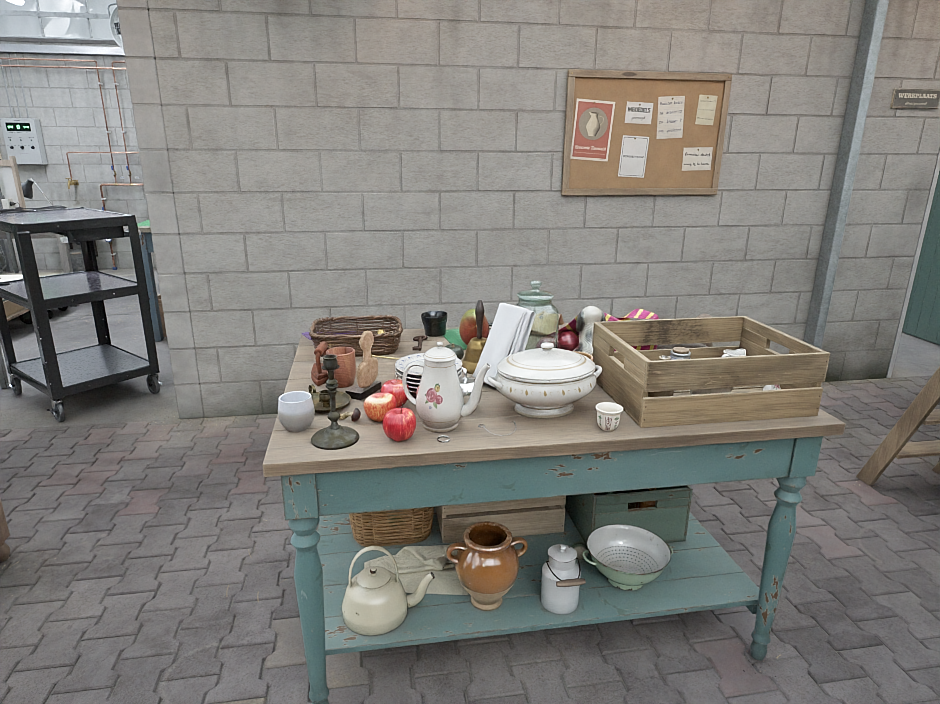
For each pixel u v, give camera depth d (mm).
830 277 3698
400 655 1850
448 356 1446
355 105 3076
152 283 4635
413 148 3184
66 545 2345
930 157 3672
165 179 3041
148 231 4488
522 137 3255
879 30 3285
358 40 2989
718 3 3207
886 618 2020
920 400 2523
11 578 2165
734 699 1712
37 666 1802
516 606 1806
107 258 7487
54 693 1719
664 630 1955
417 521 2197
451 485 1472
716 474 1588
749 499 2686
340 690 1732
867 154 3603
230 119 3006
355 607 1689
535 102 3211
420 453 1393
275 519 2517
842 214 3583
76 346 4639
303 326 3377
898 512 2601
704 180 3478
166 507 2595
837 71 3420
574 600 1774
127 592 2104
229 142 3036
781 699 1714
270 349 3386
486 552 1697
